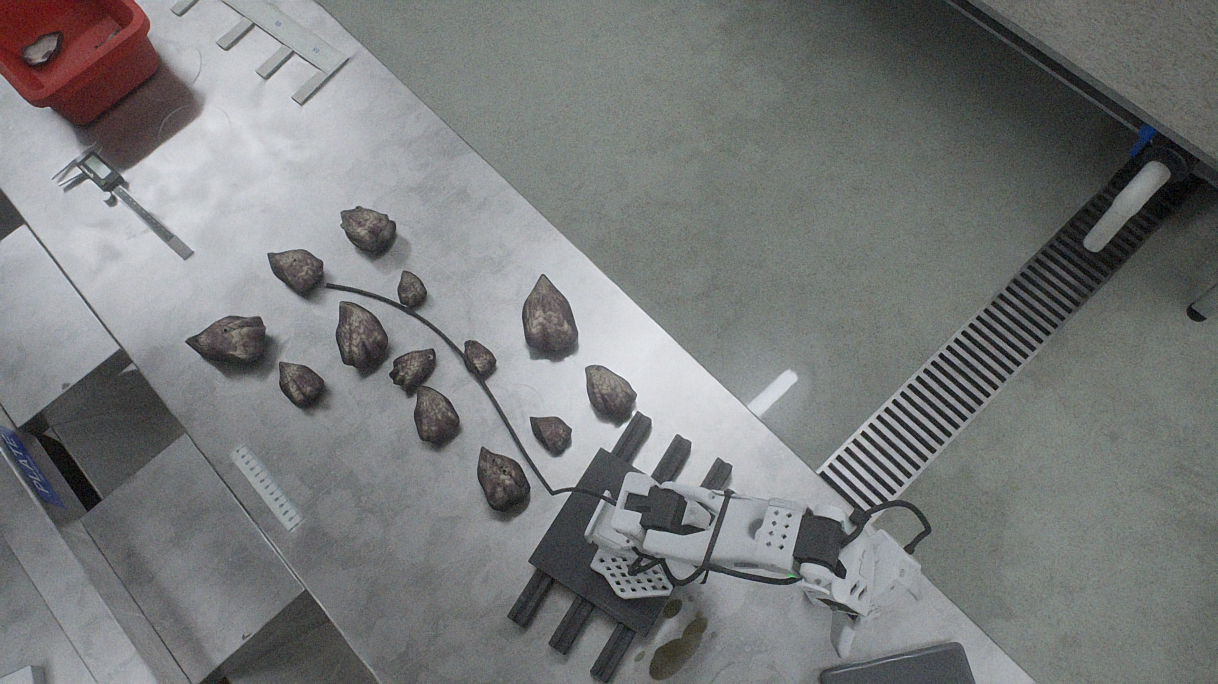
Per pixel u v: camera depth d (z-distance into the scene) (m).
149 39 1.349
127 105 1.307
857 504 1.927
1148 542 1.848
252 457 1.098
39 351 1.173
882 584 0.727
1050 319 2.038
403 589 1.028
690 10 2.422
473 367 1.099
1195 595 1.805
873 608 0.738
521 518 1.048
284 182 1.239
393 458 1.085
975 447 1.944
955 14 2.355
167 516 1.080
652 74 2.356
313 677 1.101
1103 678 1.763
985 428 1.957
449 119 2.351
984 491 1.909
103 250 1.221
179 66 1.326
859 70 2.314
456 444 1.086
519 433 1.085
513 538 1.040
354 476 1.081
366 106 1.276
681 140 2.277
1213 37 1.493
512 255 1.173
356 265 1.184
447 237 1.190
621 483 1.027
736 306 2.102
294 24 1.332
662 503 0.770
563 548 1.006
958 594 1.838
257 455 1.099
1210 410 1.936
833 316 2.076
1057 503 1.889
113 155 1.277
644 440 1.071
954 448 1.946
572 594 1.013
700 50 2.372
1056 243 2.102
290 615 1.059
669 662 0.978
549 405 1.095
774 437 1.061
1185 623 1.788
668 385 1.093
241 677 1.055
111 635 0.964
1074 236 2.108
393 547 1.047
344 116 1.272
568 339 1.102
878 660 0.947
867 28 2.359
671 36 2.395
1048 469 1.915
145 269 1.206
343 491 1.075
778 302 2.098
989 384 2.084
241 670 1.062
